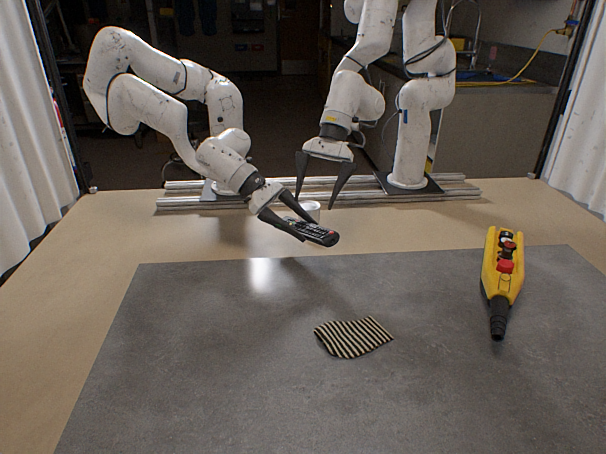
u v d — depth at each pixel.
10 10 0.937
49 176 1.126
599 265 0.924
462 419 0.581
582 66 1.188
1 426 0.571
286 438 0.558
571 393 0.617
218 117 1.060
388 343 0.713
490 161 2.138
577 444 0.544
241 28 7.048
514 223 1.100
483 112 1.991
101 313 0.784
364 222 1.105
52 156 1.123
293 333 0.735
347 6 0.980
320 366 0.669
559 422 0.574
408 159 1.179
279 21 7.051
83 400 0.609
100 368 0.663
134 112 0.873
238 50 7.122
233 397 0.616
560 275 0.886
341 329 0.731
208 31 6.981
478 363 0.672
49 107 1.098
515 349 0.698
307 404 0.605
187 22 6.866
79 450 0.539
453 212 1.156
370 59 0.980
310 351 0.697
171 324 0.755
